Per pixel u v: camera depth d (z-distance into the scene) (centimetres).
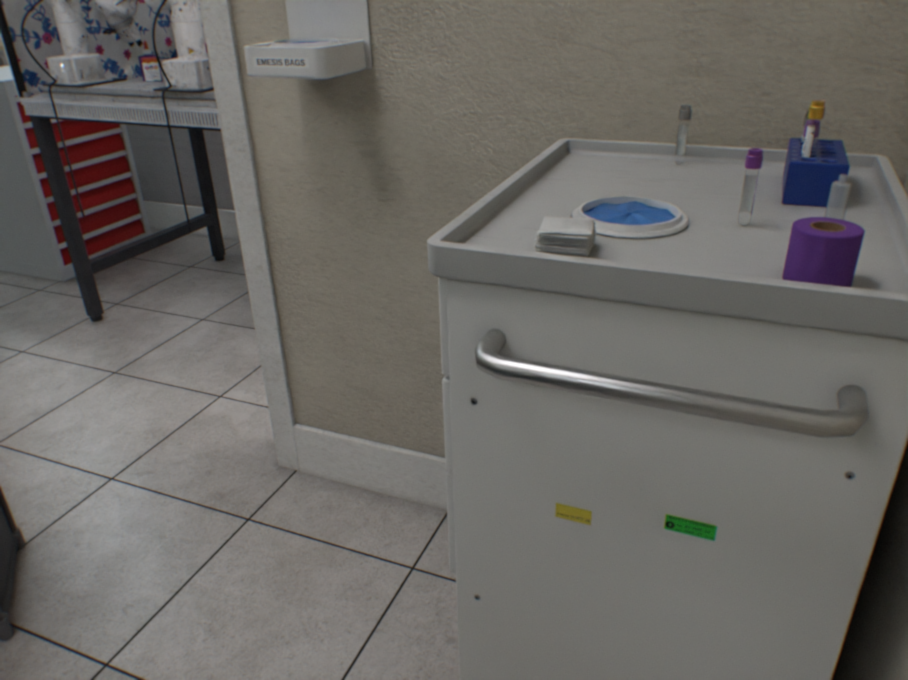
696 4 105.7
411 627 139.2
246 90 142.4
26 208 296.8
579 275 64.6
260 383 225.2
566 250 69.9
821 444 63.7
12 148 284.6
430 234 140.3
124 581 152.1
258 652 135.1
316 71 117.0
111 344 252.6
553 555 82.0
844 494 64.9
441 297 74.6
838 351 59.6
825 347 59.9
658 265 68.1
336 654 134.2
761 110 108.4
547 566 83.1
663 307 63.9
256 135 146.2
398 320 152.4
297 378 171.8
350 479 177.9
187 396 219.4
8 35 225.3
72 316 275.0
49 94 219.1
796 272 61.9
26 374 234.8
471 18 119.3
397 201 140.0
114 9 223.1
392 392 161.9
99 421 208.2
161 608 145.2
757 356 62.5
